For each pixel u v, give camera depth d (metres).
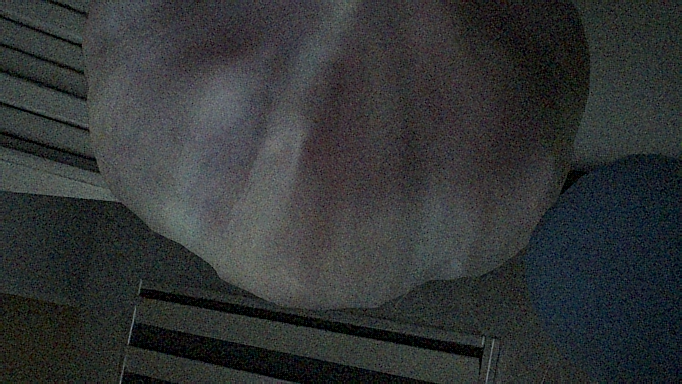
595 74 0.236
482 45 0.134
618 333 0.105
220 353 0.385
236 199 0.132
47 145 0.223
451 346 0.335
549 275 0.111
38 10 0.216
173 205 0.139
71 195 0.254
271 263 0.135
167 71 0.133
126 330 0.409
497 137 0.134
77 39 0.224
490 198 0.136
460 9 0.134
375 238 0.134
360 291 0.139
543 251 0.112
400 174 0.131
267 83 0.130
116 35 0.140
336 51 0.129
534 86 0.137
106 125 0.139
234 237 0.135
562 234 0.110
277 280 0.138
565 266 0.109
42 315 0.476
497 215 0.138
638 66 0.224
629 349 0.104
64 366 0.485
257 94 0.130
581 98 0.149
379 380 0.347
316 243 0.133
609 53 0.220
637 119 0.266
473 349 0.330
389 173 0.131
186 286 0.397
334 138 0.129
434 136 0.132
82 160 0.228
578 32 0.147
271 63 0.130
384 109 0.129
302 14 0.131
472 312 0.334
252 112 0.130
